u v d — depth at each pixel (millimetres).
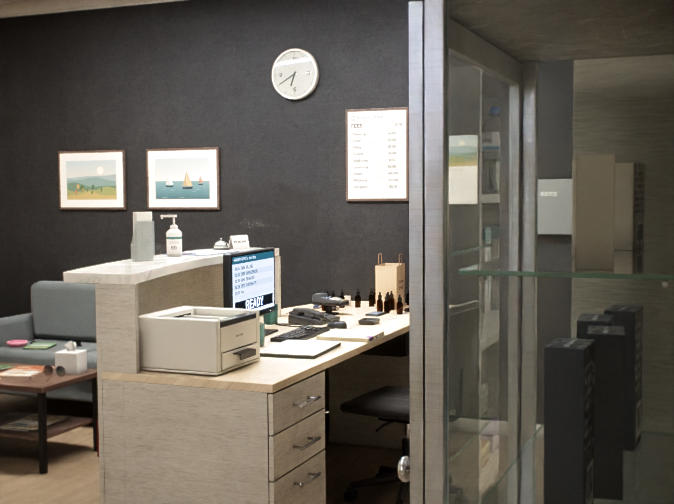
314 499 3561
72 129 6377
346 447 5165
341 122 5651
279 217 5842
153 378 3384
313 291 5788
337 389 5236
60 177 6416
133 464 3439
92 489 4461
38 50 6441
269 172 5849
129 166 6227
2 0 6413
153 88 6121
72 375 4965
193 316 3626
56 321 6131
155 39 6093
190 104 6027
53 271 6510
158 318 3420
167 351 3414
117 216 6286
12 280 6647
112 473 3476
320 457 3608
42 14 6410
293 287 5836
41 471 4713
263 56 5815
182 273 4331
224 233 5993
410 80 1160
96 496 4358
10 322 6052
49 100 6433
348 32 5599
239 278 4173
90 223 6370
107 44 6232
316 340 4153
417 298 1174
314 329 4379
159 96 6108
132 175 6222
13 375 4944
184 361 3390
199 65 5985
